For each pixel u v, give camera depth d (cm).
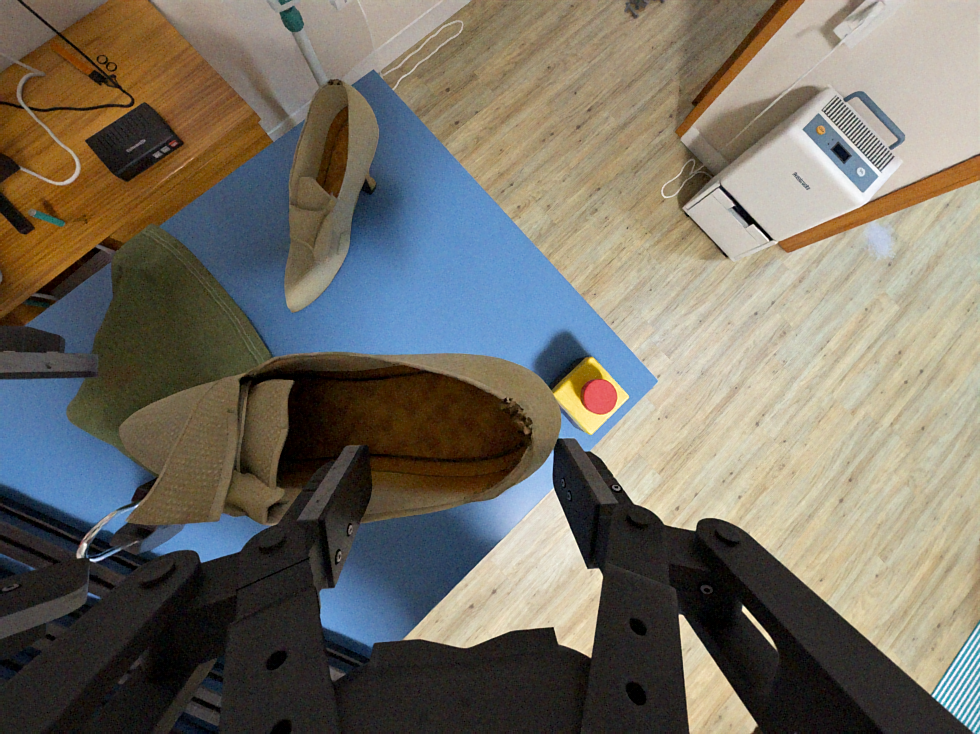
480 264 43.7
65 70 70.8
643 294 137.9
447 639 120.4
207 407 14.2
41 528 35.7
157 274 39.0
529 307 43.8
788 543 134.7
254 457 12.8
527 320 43.7
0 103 68.8
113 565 35.1
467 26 140.7
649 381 44.5
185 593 6.1
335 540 8.4
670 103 146.3
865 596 135.7
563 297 44.3
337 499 8.6
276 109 117.8
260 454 12.5
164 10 80.2
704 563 7.2
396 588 39.6
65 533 36.0
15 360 7.8
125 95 71.5
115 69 71.6
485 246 44.0
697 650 128.0
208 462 12.9
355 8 111.4
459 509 41.0
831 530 136.8
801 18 94.5
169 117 71.9
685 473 133.2
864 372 144.0
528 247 44.5
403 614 39.4
